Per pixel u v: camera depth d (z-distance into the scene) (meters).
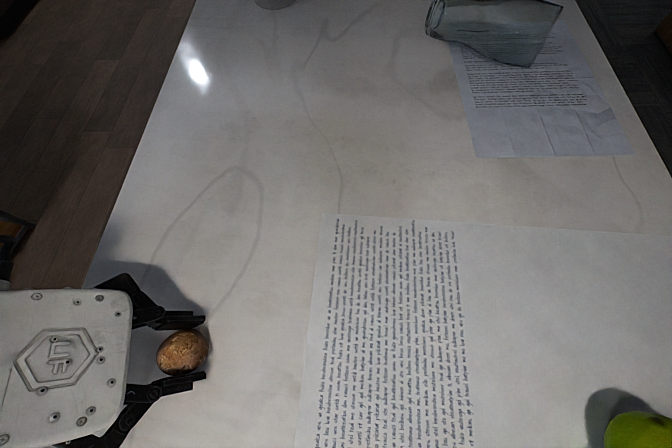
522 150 0.380
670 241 0.319
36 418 0.168
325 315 0.304
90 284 0.332
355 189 0.368
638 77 1.584
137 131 1.603
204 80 0.469
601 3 1.870
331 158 0.390
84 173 1.498
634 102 1.512
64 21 2.095
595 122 0.393
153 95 1.719
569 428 0.254
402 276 0.317
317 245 0.338
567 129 0.390
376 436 0.258
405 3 0.529
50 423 0.172
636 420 0.219
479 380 0.272
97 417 0.188
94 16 2.102
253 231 0.350
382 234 0.340
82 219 1.381
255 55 0.489
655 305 0.292
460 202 0.352
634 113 0.396
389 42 0.485
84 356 0.196
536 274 0.311
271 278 0.324
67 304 0.200
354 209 0.356
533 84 0.428
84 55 1.915
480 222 0.340
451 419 0.261
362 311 0.304
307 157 0.393
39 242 1.340
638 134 0.381
